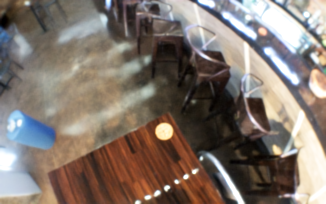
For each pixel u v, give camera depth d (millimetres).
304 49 1774
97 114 1715
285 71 770
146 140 709
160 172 642
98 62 2095
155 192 599
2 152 1312
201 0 1140
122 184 608
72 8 3189
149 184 615
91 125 1649
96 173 621
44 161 1386
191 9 1614
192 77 2001
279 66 785
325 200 612
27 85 1901
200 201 580
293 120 1000
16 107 1695
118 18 2503
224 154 1544
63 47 2306
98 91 1861
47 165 1370
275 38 957
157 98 1837
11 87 1884
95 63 2087
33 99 1777
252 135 901
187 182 623
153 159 669
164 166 656
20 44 2557
